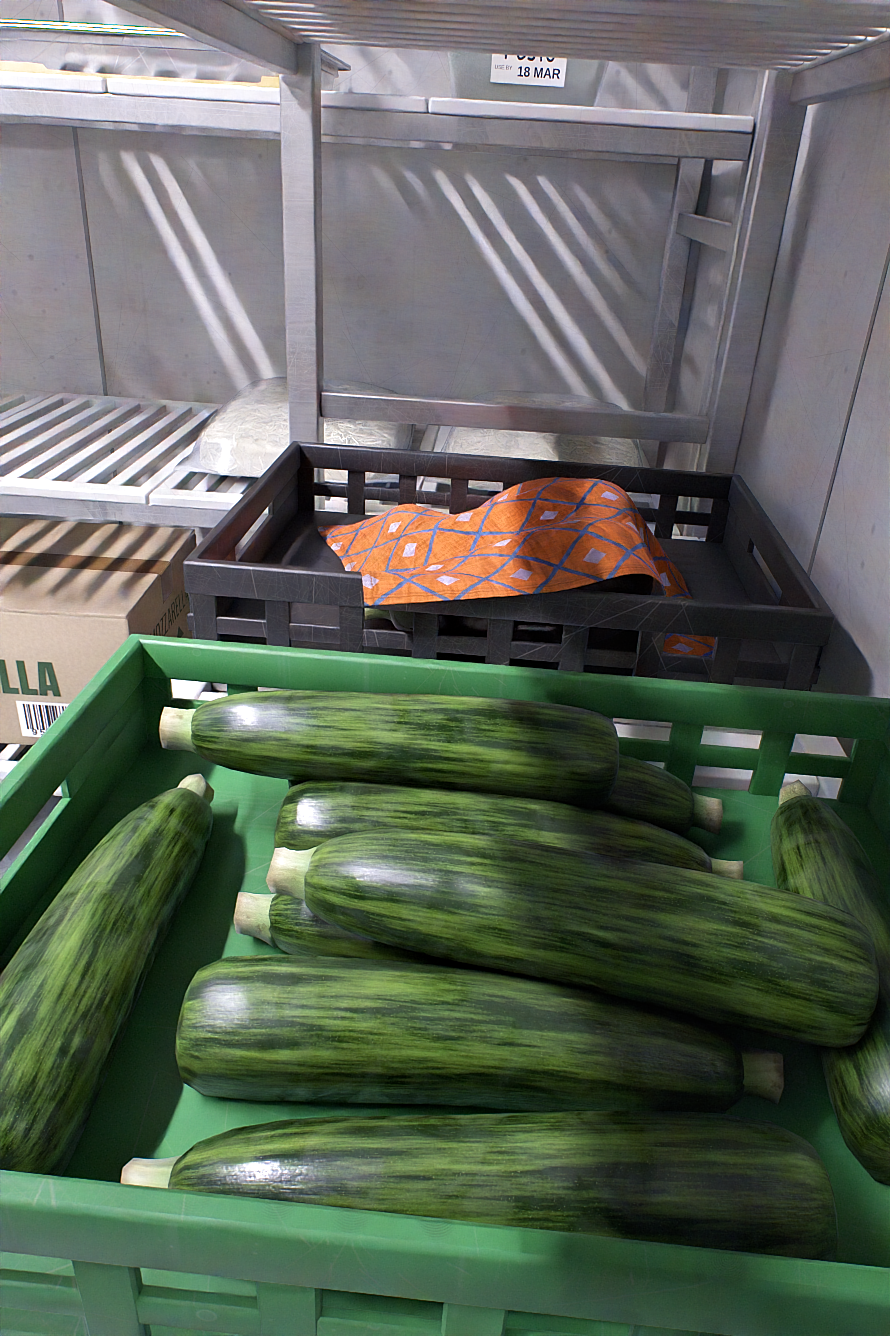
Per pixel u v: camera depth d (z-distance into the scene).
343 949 0.358
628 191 1.244
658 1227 0.254
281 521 0.807
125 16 1.186
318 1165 0.262
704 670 0.588
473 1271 0.222
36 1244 0.231
